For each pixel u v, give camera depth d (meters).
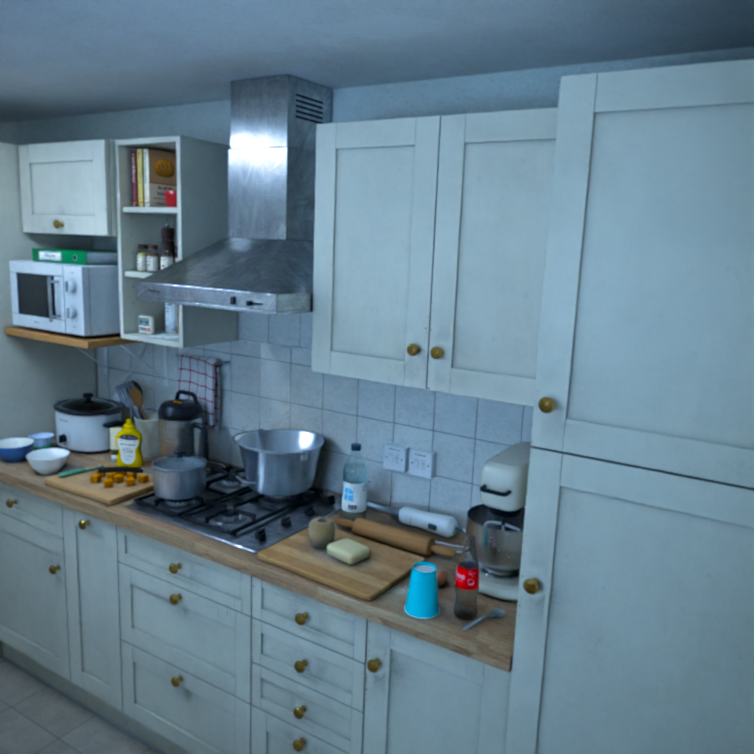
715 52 1.719
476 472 2.226
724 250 1.234
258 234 2.267
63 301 2.594
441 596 1.820
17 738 2.520
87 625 2.510
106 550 2.371
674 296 1.289
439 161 1.797
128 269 2.609
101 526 2.368
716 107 1.210
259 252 2.184
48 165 2.680
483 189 1.753
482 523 1.970
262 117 2.199
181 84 2.340
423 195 1.835
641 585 1.396
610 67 1.853
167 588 2.224
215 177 2.490
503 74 2.009
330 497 2.396
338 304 2.040
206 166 2.448
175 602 2.165
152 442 2.847
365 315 1.995
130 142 2.464
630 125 1.289
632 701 1.439
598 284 1.359
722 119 1.208
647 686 1.418
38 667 2.845
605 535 1.421
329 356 2.074
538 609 1.516
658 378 1.324
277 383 2.625
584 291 1.376
